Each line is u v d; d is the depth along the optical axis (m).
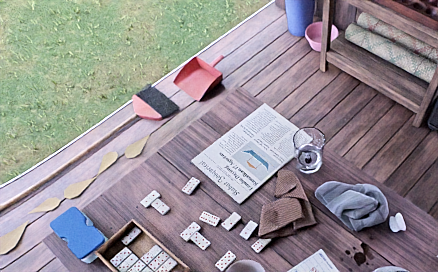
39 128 1.945
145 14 2.369
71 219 0.825
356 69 1.924
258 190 0.897
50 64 2.158
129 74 2.125
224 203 0.881
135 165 1.833
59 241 0.840
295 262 0.809
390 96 1.894
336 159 0.937
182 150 0.955
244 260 0.761
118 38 2.266
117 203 0.885
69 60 2.177
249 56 2.182
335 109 1.986
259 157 0.935
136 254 0.818
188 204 0.881
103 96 2.048
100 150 1.878
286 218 0.842
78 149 1.882
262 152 0.942
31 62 2.159
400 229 0.830
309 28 2.173
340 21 2.237
